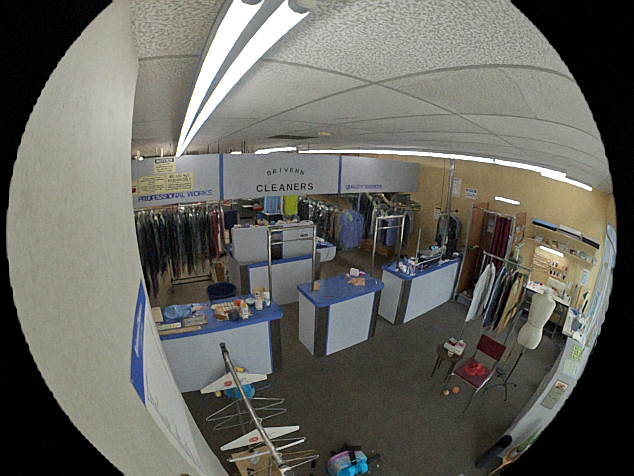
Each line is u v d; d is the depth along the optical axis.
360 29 0.458
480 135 1.659
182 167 3.736
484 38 0.341
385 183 5.843
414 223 6.679
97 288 0.270
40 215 0.121
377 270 6.381
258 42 0.384
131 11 0.229
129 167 0.592
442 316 4.291
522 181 3.890
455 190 5.429
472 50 0.426
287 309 4.603
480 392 2.399
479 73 0.554
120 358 0.291
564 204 3.047
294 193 4.815
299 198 7.977
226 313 2.773
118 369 0.263
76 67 0.129
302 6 0.259
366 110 1.439
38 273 0.109
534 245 3.781
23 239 0.085
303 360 3.325
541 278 3.627
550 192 3.325
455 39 0.401
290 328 4.049
